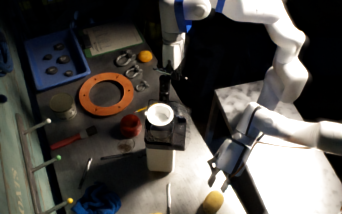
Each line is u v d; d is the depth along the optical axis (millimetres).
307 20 3068
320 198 1326
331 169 1405
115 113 1396
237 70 2770
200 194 1211
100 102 1452
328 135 829
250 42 2476
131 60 1597
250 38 2495
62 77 1528
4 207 623
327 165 1416
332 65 2353
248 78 2446
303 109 2541
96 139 1339
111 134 1355
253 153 1442
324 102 2579
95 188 1202
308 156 1440
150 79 1540
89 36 1698
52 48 1641
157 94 1487
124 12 3192
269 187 1349
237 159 1012
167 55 1026
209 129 1920
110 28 1740
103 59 1610
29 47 1615
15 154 834
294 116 1567
